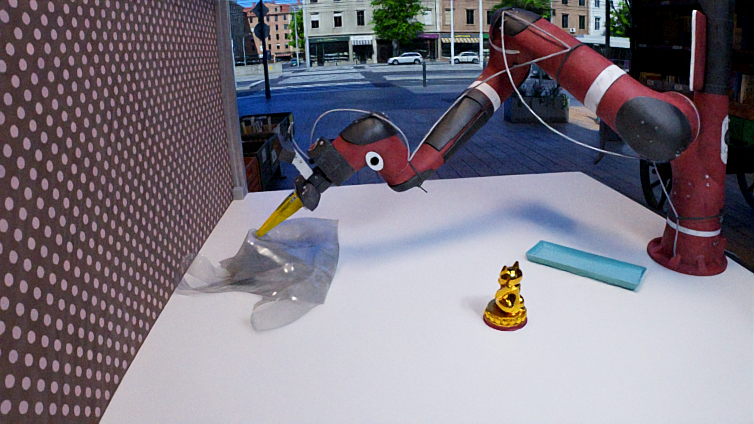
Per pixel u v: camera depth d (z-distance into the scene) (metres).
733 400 0.496
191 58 1.073
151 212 0.806
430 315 0.786
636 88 0.748
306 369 0.655
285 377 0.637
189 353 0.687
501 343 0.696
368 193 1.478
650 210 1.229
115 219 0.657
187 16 1.031
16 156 0.411
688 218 0.852
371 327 0.758
